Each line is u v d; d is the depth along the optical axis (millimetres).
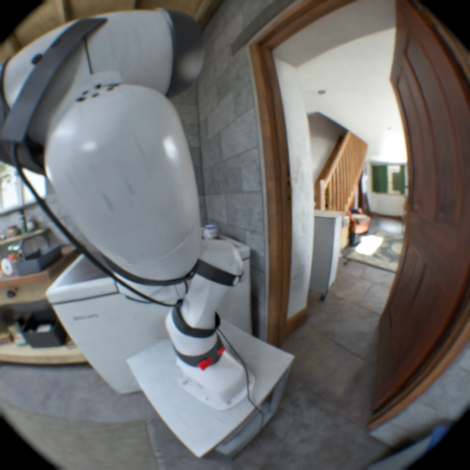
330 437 312
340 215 1497
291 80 793
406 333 460
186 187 106
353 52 571
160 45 67
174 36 66
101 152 52
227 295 834
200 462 268
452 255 250
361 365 692
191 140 1364
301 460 230
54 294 415
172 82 103
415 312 446
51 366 553
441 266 314
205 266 265
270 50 609
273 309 929
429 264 416
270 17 375
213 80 982
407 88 373
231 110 879
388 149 2886
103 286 530
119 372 582
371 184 5300
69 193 57
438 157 316
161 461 233
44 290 530
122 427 372
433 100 209
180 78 103
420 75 205
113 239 87
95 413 389
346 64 736
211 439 173
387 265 1822
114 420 400
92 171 54
